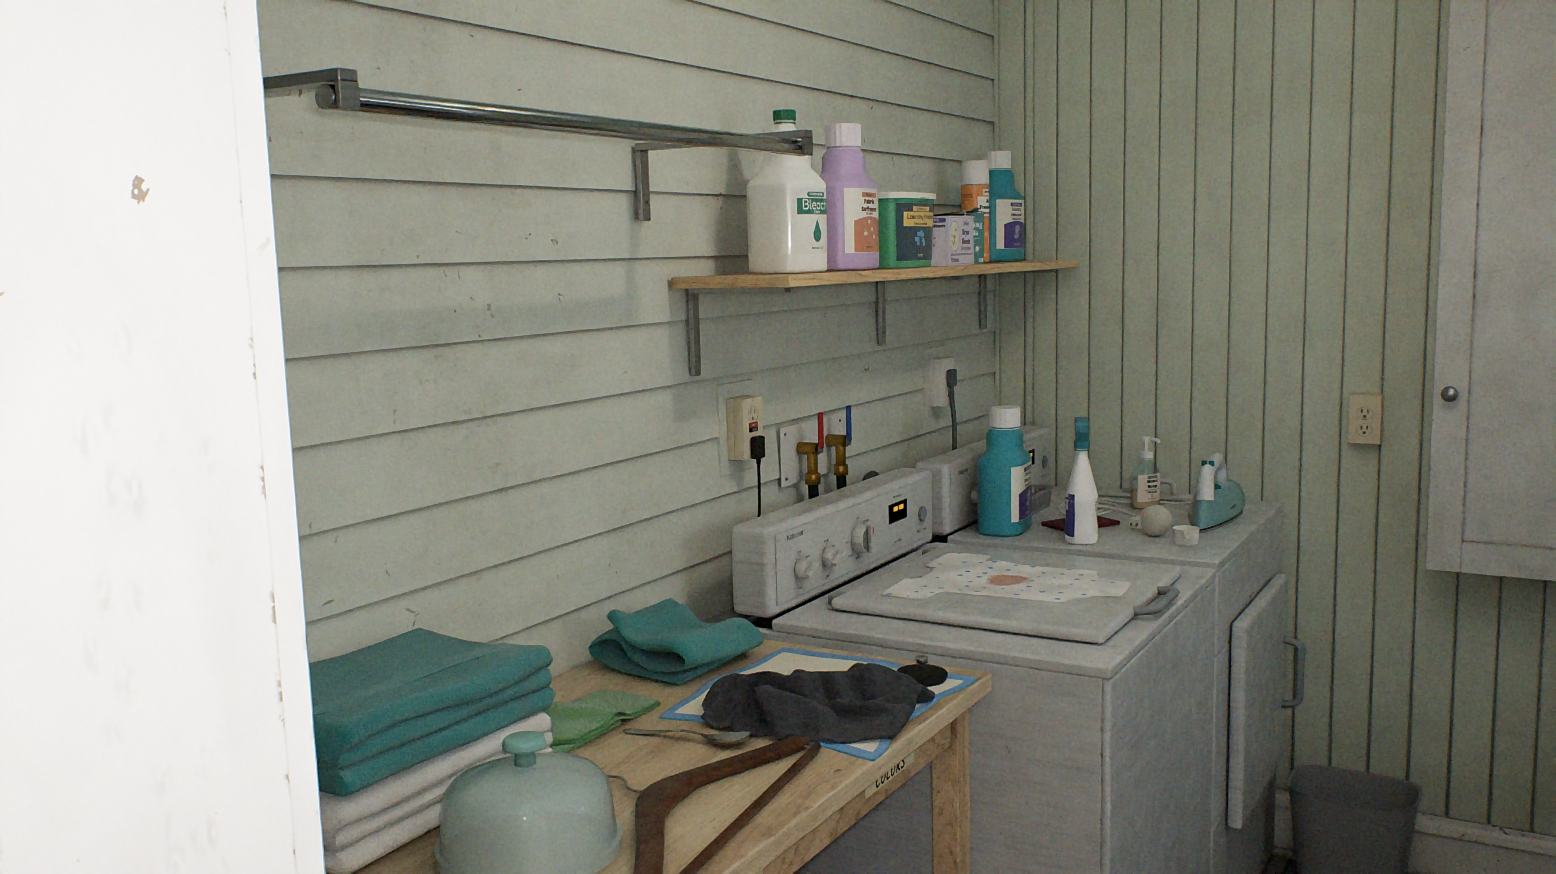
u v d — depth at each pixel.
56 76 0.462
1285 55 3.112
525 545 1.995
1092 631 2.089
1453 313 2.870
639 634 2.070
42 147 0.459
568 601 2.088
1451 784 3.138
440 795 1.505
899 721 1.770
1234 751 2.754
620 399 2.187
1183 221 3.282
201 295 0.515
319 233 1.643
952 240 2.853
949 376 3.211
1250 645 2.752
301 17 1.607
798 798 1.569
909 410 3.142
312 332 1.640
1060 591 2.321
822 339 2.757
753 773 1.648
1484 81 2.789
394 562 1.775
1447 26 2.933
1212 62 3.198
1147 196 3.319
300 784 0.574
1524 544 2.866
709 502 2.431
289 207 1.605
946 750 2.003
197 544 0.519
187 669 0.518
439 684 1.512
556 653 2.073
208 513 0.522
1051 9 3.380
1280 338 3.202
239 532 0.535
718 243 2.404
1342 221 3.096
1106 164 3.361
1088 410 3.475
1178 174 3.273
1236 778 2.759
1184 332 3.317
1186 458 3.356
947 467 2.898
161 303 0.501
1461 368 2.876
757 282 2.186
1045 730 2.048
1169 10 3.232
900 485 2.705
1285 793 3.330
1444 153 2.838
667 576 2.328
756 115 2.495
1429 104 2.972
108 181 0.480
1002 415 2.899
